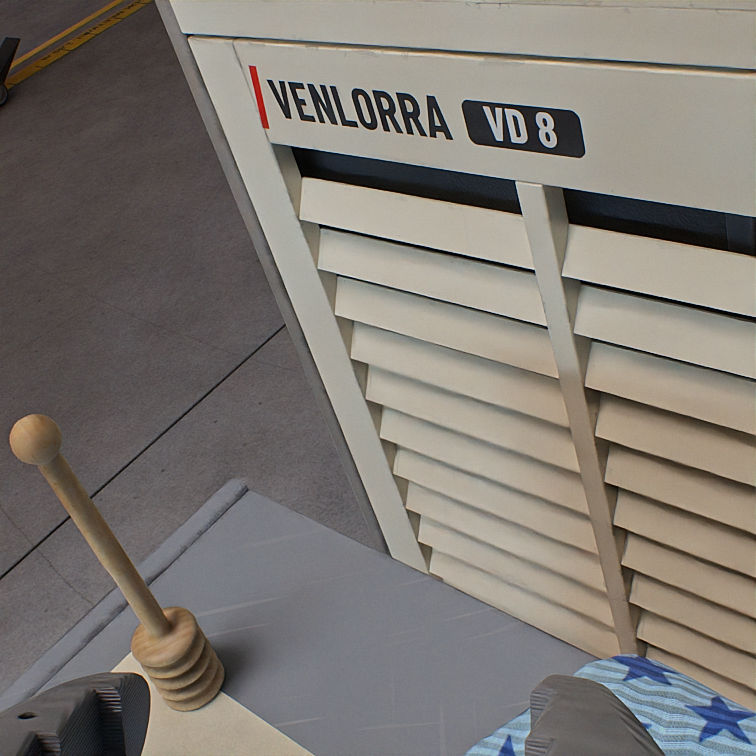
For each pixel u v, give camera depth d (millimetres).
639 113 341
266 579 359
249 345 1683
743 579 473
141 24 3095
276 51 437
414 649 320
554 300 423
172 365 1699
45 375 1781
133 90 2698
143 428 1592
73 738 96
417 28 380
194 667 318
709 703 276
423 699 306
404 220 462
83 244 2114
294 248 522
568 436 489
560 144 370
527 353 463
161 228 2074
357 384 565
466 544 613
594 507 496
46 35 3272
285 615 344
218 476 1461
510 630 316
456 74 381
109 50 2994
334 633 333
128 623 361
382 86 410
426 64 388
